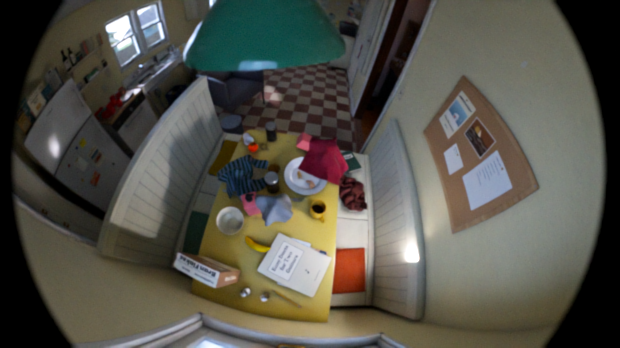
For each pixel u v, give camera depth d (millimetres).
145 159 632
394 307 646
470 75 447
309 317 602
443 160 641
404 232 815
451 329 268
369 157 1586
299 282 691
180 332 230
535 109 159
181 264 432
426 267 599
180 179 994
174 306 348
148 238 653
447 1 418
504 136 302
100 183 799
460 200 499
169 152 841
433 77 728
